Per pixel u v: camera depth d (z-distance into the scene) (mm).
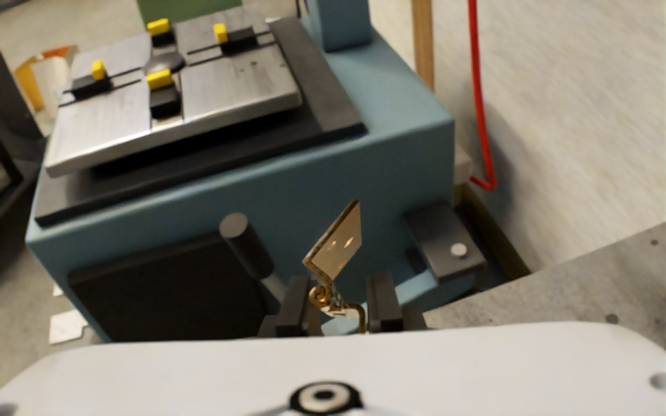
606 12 696
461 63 1270
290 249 1046
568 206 974
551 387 55
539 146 1022
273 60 986
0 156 1689
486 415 51
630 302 333
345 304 129
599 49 742
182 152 936
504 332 72
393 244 1122
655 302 329
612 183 812
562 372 58
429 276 978
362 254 1116
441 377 60
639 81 675
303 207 982
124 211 881
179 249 934
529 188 1116
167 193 897
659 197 701
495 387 57
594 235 907
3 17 3930
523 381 57
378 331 114
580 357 62
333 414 53
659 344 306
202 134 969
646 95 670
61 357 72
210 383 62
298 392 59
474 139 1337
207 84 954
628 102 714
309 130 930
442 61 1385
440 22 1313
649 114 675
